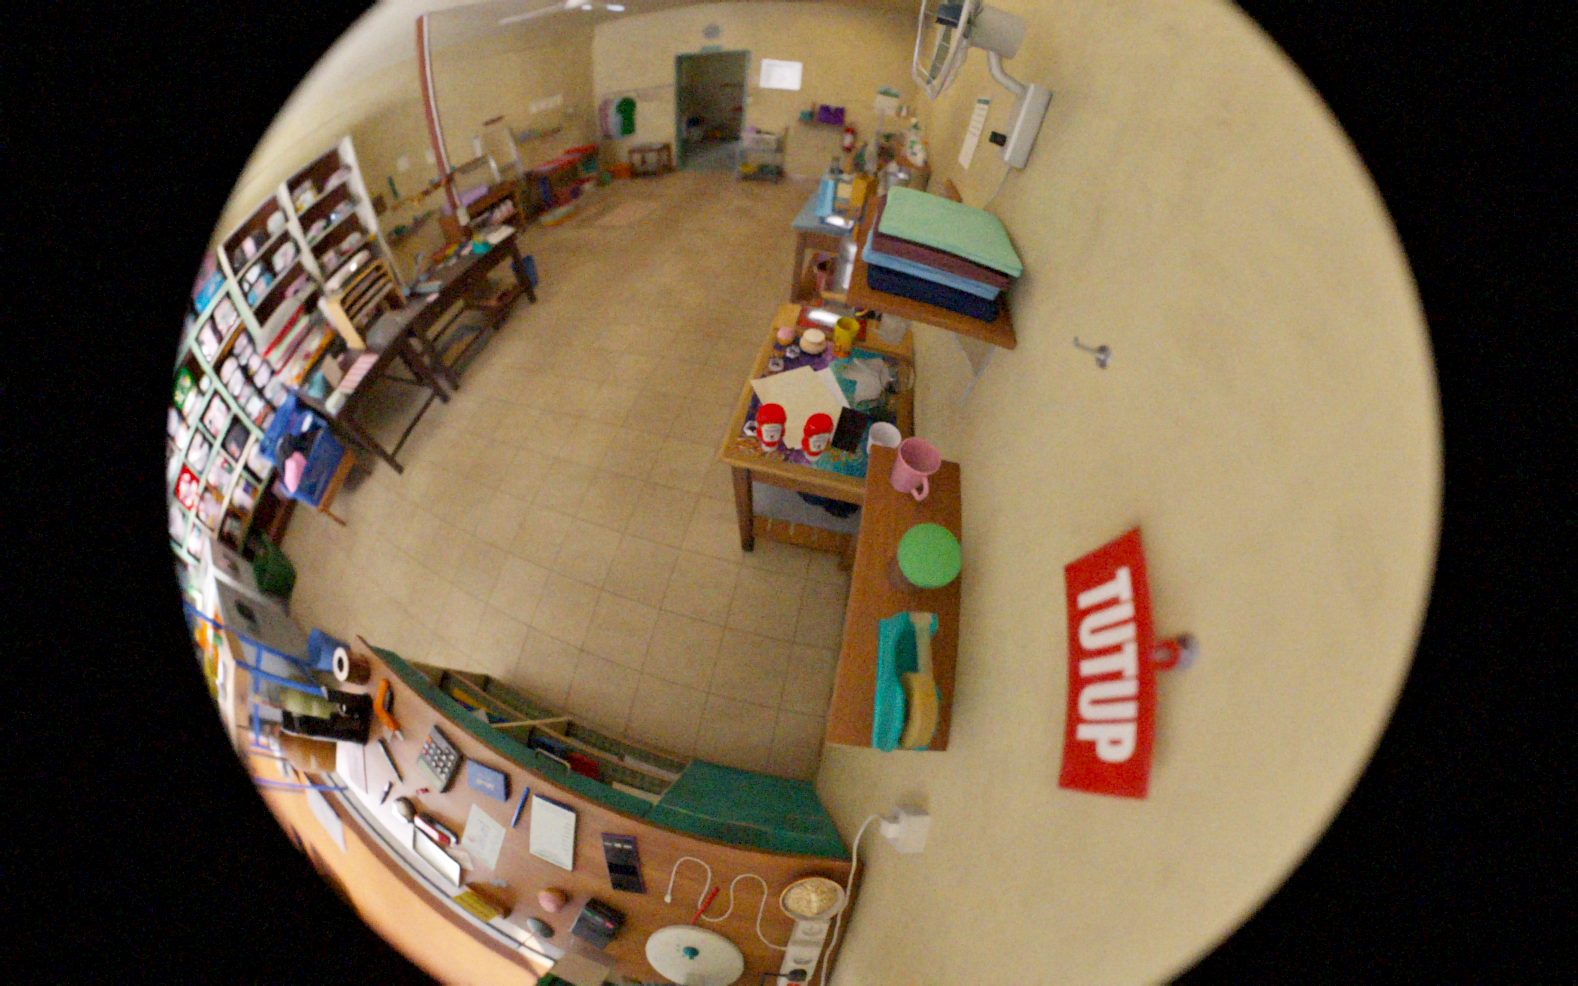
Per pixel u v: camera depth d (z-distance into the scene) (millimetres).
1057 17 242
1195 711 127
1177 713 142
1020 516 464
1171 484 219
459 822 337
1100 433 327
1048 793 224
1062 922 94
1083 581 277
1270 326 113
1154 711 150
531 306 2557
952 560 507
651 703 1283
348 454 1289
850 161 3335
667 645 1428
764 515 1538
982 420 656
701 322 2544
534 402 2018
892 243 486
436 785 358
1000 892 183
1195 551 180
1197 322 191
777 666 1441
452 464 1705
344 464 1259
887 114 3681
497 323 2421
